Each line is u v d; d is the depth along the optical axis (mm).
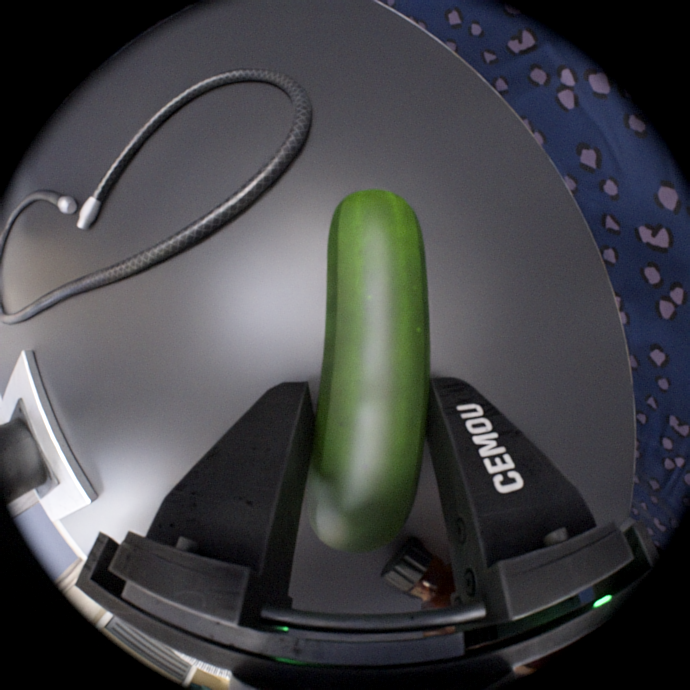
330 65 115
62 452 122
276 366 131
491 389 134
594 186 103
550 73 70
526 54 72
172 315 127
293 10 105
